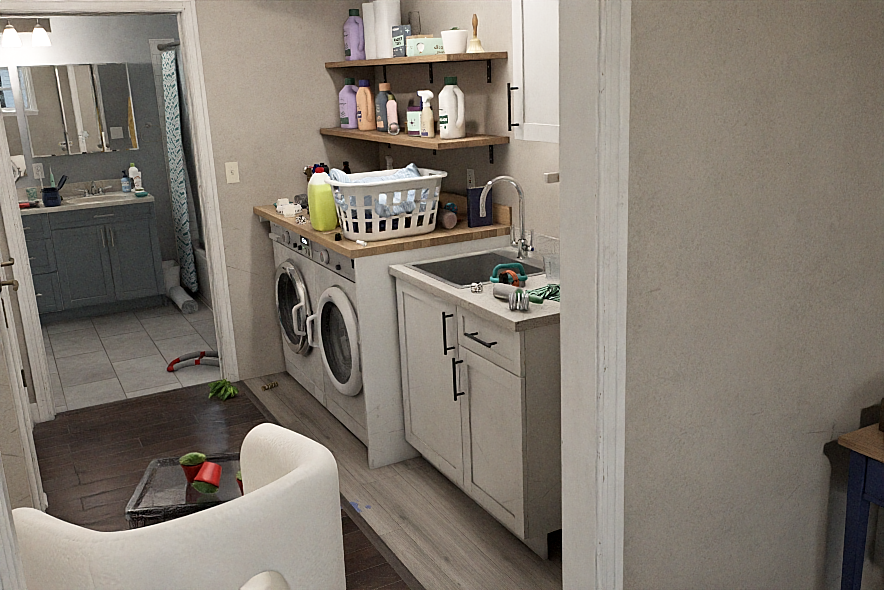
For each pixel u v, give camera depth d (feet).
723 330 6.245
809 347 6.746
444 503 11.193
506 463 9.760
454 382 10.266
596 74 5.229
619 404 5.845
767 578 7.137
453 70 13.282
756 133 5.970
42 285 20.042
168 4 14.032
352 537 10.485
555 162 11.246
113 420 14.451
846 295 6.821
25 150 20.842
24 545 6.266
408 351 11.781
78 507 11.557
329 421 13.982
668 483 6.323
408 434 12.207
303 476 6.441
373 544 10.306
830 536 7.429
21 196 20.956
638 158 5.524
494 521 10.698
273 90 15.178
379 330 11.809
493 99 12.370
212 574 5.907
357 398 12.812
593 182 5.426
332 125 15.831
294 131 15.517
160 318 20.460
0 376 7.653
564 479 6.315
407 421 12.161
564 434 6.214
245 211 15.411
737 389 6.456
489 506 10.271
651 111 5.490
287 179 15.650
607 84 5.228
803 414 6.892
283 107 15.327
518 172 12.089
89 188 21.639
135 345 18.471
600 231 5.471
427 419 11.577
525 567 9.697
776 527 7.046
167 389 15.769
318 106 15.627
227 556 5.939
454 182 13.851
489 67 12.283
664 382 6.076
